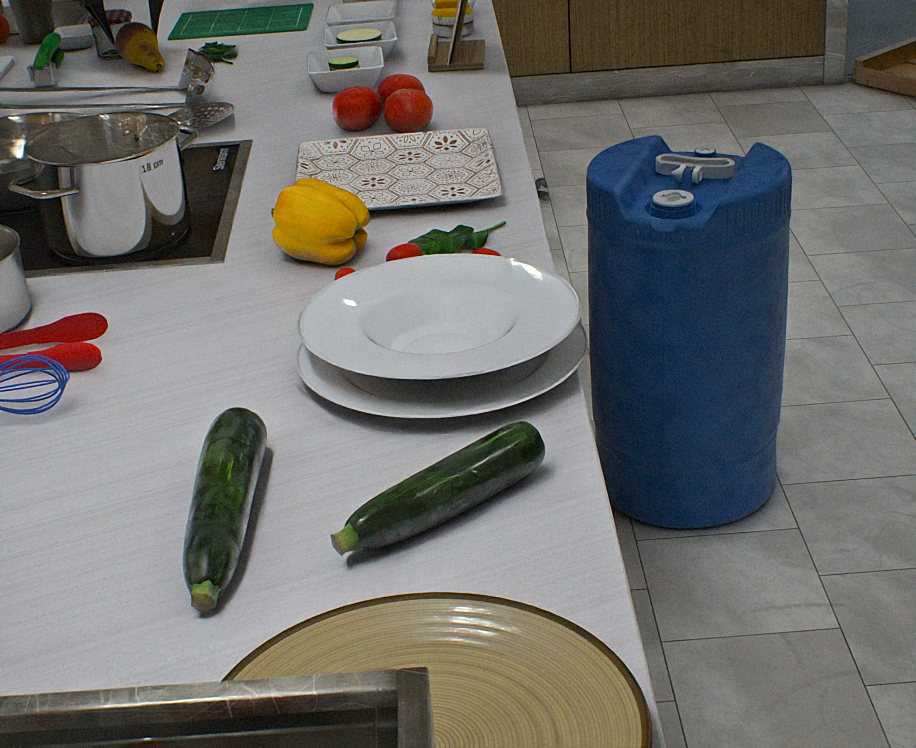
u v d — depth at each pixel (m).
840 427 3.098
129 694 0.693
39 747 0.690
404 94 2.071
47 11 2.632
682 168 2.645
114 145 1.870
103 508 1.300
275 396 1.455
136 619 1.158
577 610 1.130
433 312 1.522
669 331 2.602
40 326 1.571
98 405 1.463
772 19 4.910
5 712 0.688
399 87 2.125
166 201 1.765
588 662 1.048
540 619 1.088
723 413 2.679
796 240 3.930
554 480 1.290
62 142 1.839
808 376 3.294
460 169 1.935
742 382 2.661
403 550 1.214
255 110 2.232
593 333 2.748
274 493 1.302
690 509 2.780
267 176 1.984
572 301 1.460
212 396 1.463
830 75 5.001
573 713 1.016
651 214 2.561
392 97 2.074
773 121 4.739
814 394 3.224
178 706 0.687
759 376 2.678
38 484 1.342
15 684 1.098
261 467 1.341
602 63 4.967
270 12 2.717
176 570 1.211
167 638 1.134
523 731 1.006
